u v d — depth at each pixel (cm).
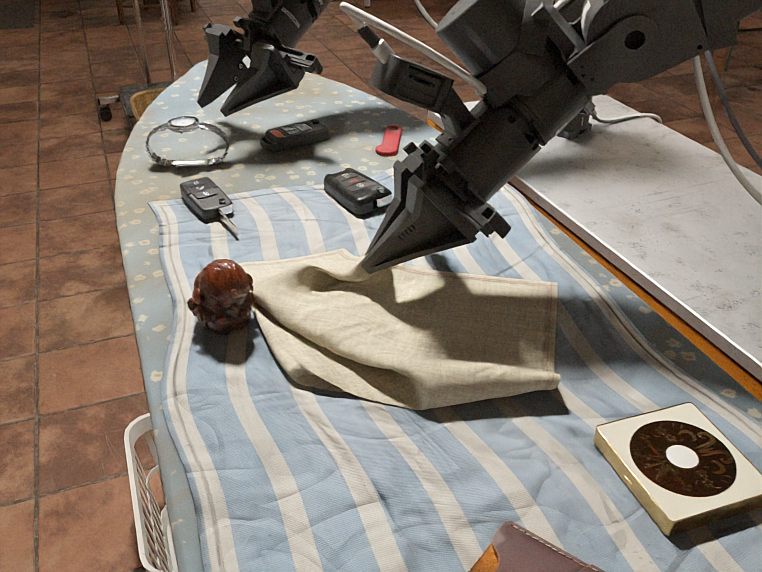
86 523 148.3
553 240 66.7
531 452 45.6
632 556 39.3
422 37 435.6
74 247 237.4
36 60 400.9
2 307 210.2
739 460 43.3
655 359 52.8
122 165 80.3
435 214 55.4
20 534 146.0
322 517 41.5
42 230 246.6
